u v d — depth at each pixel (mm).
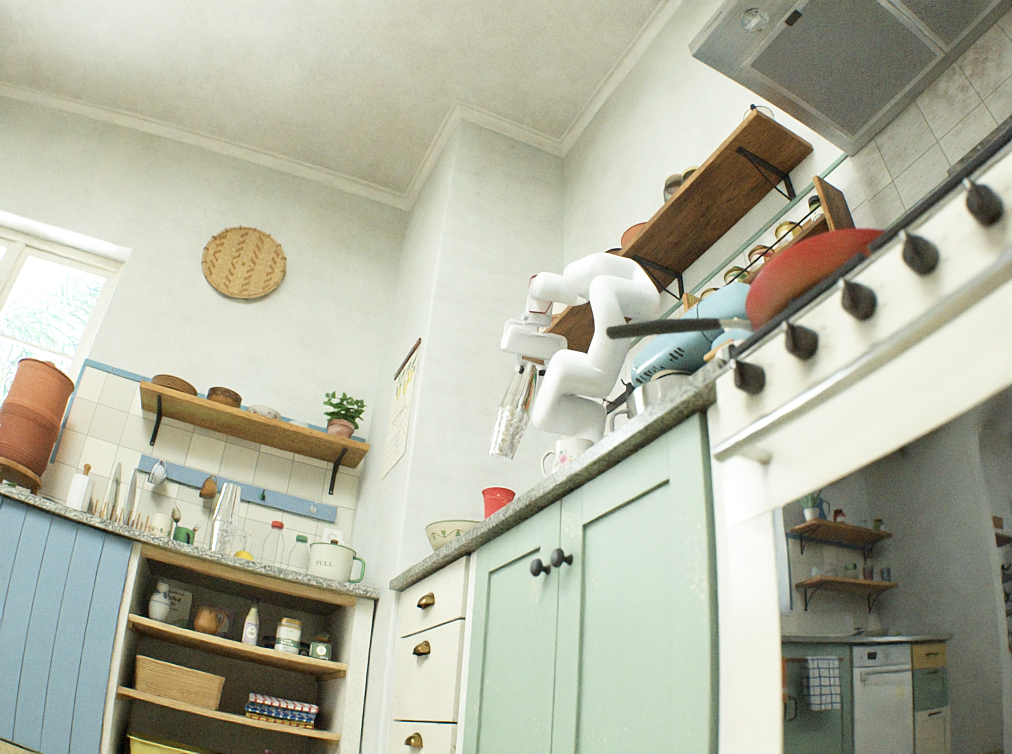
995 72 1011
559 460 1277
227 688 2222
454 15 2695
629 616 911
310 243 3334
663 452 944
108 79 2918
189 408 2519
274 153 3421
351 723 1894
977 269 476
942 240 520
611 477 1056
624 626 914
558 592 1105
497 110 3153
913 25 1071
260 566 1968
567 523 1143
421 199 3469
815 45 1171
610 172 2747
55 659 1547
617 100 2876
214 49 2823
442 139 3298
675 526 868
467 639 1411
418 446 2255
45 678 1503
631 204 2493
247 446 2723
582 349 2438
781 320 748
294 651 2021
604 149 2869
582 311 2246
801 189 1594
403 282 3237
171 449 2562
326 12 2678
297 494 2727
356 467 2901
